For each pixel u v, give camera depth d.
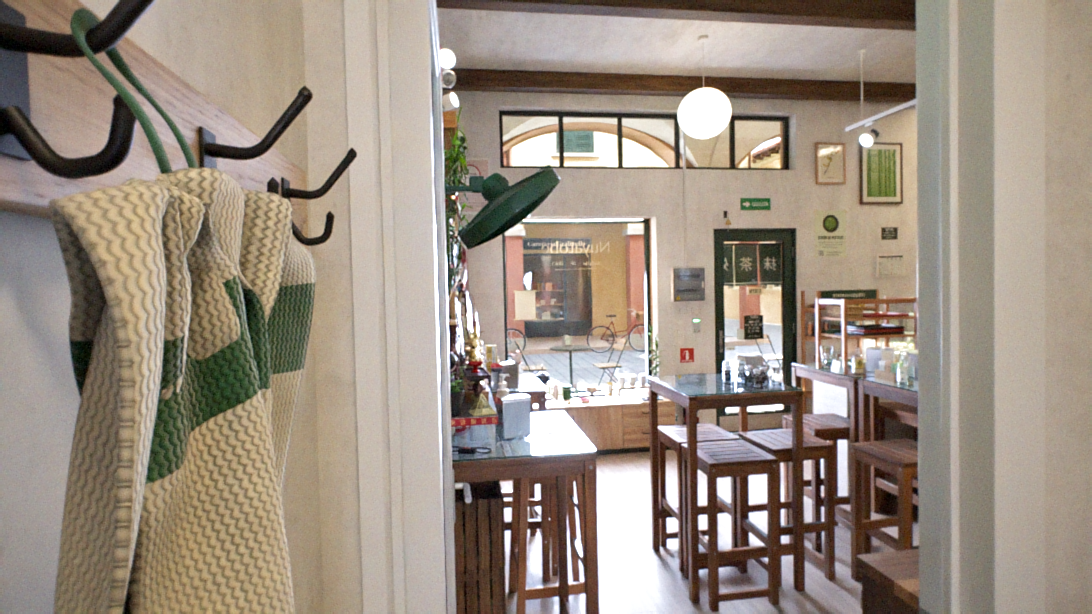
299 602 0.642
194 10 0.420
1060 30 0.891
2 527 0.233
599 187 5.762
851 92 5.888
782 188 6.053
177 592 0.192
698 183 5.915
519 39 4.719
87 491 0.148
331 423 0.744
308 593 0.679
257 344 0.240
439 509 0.915
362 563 0.748
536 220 5.836
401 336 0.900
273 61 0.602
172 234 0.160
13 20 0.216
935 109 0.977
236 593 0.208
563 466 1.915
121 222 0.133
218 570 0.206
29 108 0.223
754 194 6.008
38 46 0.212
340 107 0.736
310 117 0.731
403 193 0.895
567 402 5.470
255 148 0.388
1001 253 0.878
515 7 3.848
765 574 3.147
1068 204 0.900
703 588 3.018
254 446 0.221
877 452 2.890
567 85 5.453
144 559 0.172
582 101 5.716
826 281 6.153
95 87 0.269
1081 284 0.907
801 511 2.948
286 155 0.639
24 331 0.248
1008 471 0.889
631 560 3.341
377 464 0.748
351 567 0.752
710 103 4.565
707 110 4.570
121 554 0.123
